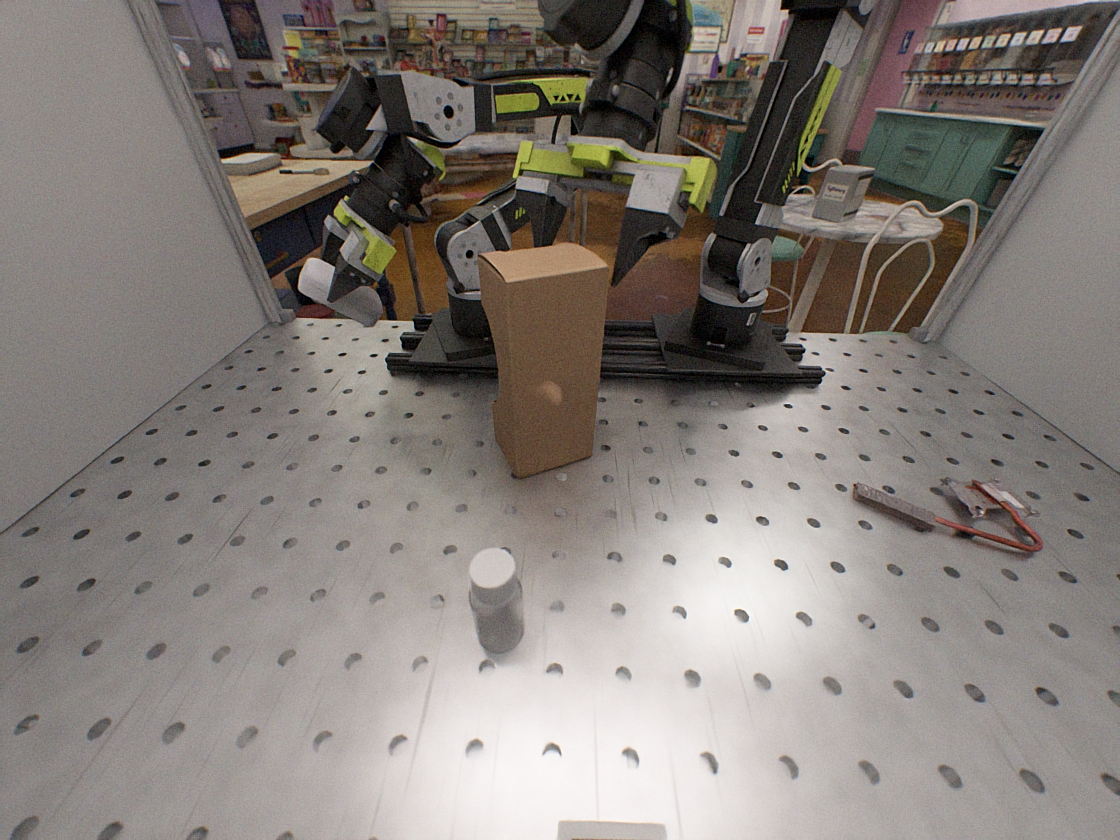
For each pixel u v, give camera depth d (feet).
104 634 1.094
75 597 1.171
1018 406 1.916
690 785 0.871
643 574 1.243
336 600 1.172
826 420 1.822
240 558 1.271
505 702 0.984
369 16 22.591
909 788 0.871
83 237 1.525
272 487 1.492
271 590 1.193
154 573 1.230
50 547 1.294
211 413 1.816
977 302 2.161
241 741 0.937
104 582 1.206
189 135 1.919
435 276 10.041
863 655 1.073
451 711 0.969
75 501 1.434
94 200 1.556
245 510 1.412
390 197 1.604
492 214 1.813
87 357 1.552
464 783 0.870
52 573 1.226
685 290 9.526
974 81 14.570
